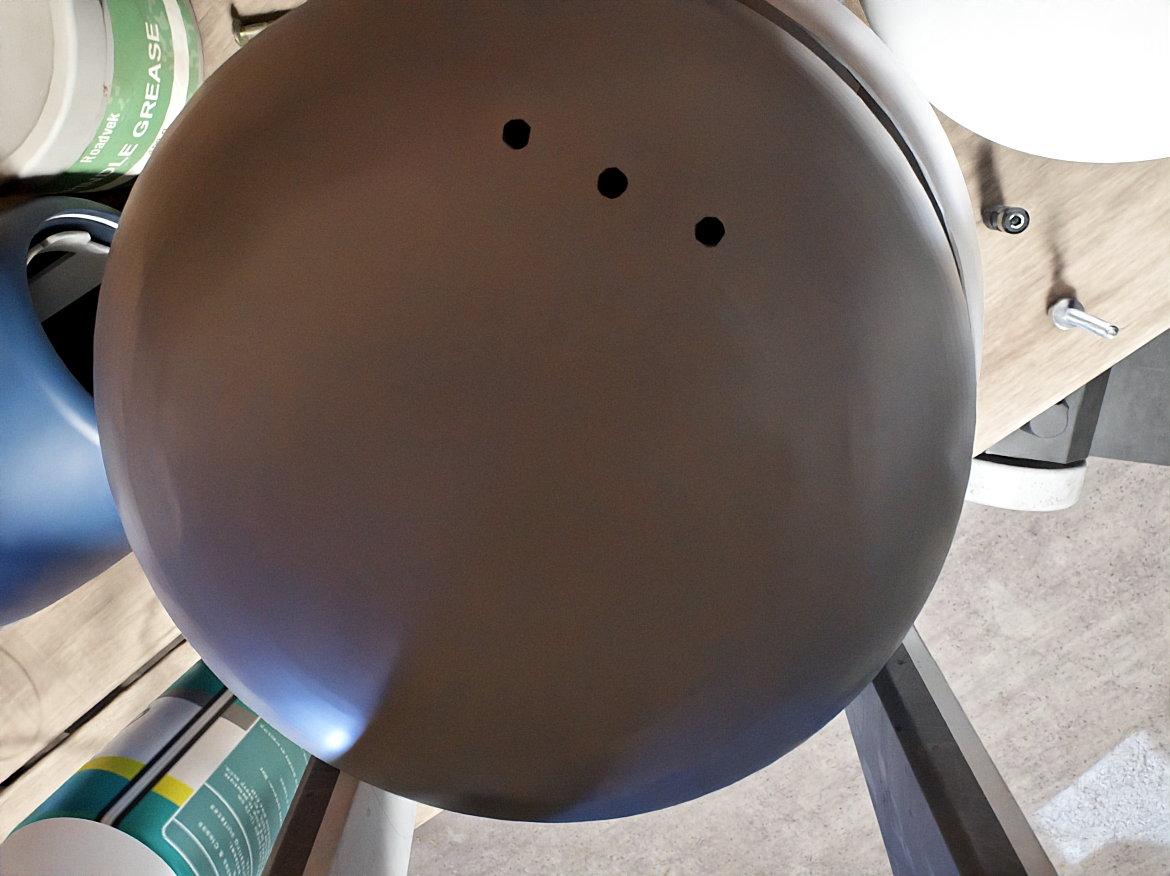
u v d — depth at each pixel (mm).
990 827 100
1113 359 309
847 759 1306
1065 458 939
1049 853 1303
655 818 1377
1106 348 308
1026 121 225
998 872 95
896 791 120
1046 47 190
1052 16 179
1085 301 305
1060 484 973
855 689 96
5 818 433
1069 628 1208
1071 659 1219
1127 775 1254
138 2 286
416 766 95
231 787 263
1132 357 944
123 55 280
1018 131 233
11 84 264
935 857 105
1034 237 302
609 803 97
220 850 250
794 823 1347
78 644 400
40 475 254
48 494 258
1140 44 171
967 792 105
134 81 287
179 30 306
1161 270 299
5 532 262
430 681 89
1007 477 965
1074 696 1233
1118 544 1169
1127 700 1224
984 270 306
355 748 96
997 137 244
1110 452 973
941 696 121
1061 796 1276
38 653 404
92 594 392
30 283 301
